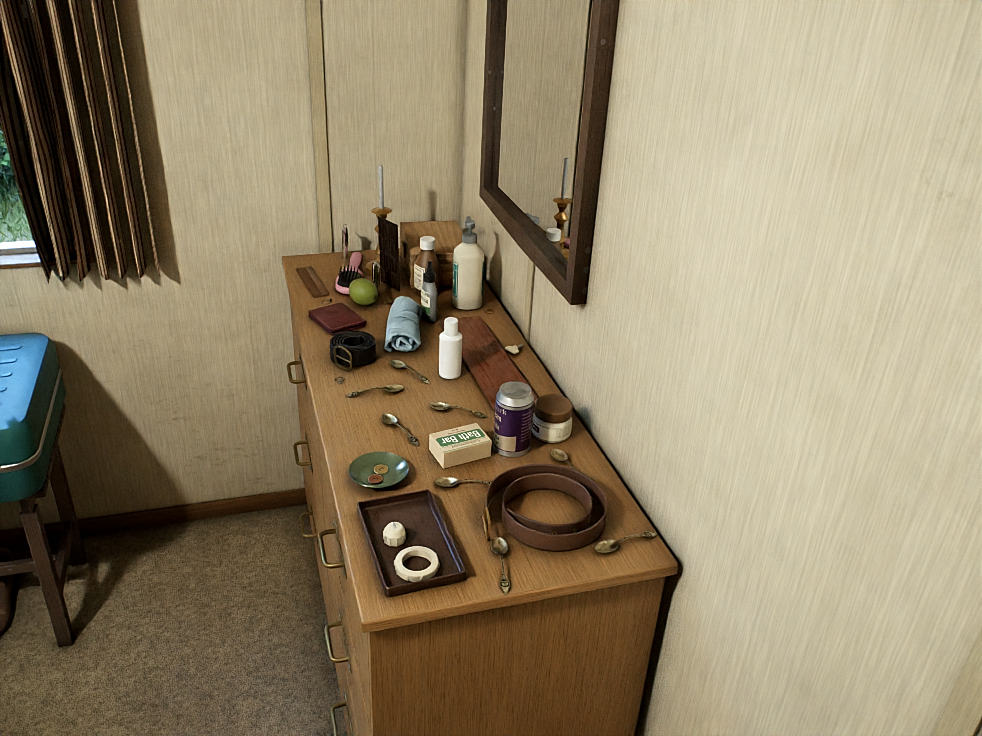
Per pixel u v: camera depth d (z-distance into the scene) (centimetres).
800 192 94.6
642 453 140.7
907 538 84.4
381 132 219.7
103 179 199.2
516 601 123.5
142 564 243.2
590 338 156.8
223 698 205.8
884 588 88.3
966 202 73.4
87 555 245.3
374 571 125.4
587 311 156.9
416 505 138.4
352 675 156.9
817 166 91.5
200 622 225.8
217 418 246.4
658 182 125.7
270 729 199.1
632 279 137.5
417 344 180.7
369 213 229.4
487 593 122.7
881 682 90.3
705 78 110.7
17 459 181.3
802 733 105.1
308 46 204.2
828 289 91.8
